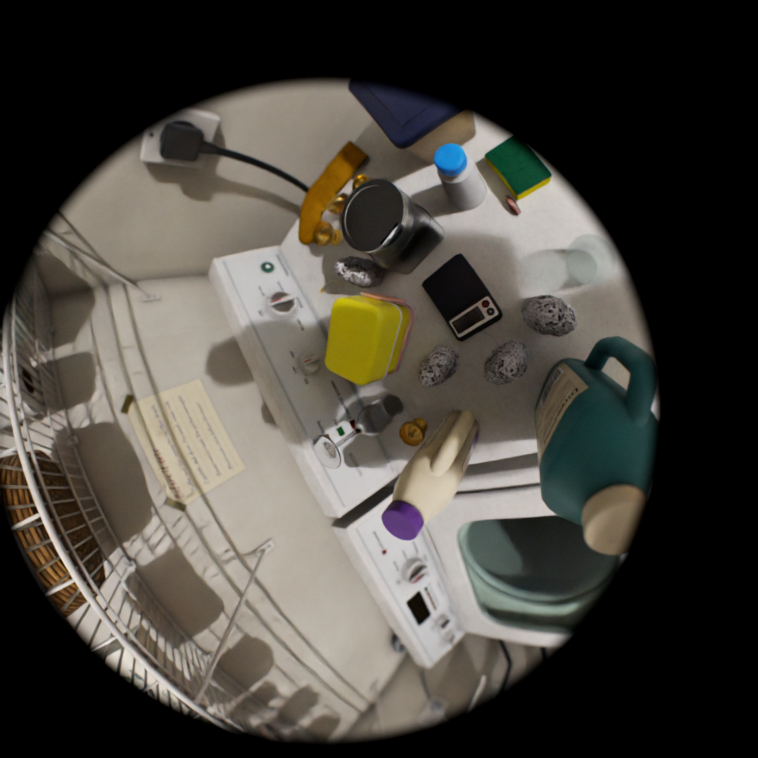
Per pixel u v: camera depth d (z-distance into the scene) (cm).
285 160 36.0
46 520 11.0
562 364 21.4
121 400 40.2
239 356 61.3
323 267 46.0
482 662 44.8
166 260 47.5
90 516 30.5
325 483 46.4
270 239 60.2
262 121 24.9
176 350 50.7
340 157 31.1
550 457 15.2
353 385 52.1
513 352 23.7
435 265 31.1
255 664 37.2
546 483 14.8
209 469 48.1
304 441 46.4
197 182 32.2
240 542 47.1
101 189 21.5
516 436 31.4
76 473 31.0
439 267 30.9
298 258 49.7
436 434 31.1
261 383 48.1
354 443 50.0
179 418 47.2
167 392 46.9
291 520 56.3
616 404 9.6
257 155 32.2
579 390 14.2
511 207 19.6
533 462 32.0
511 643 45.1
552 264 19.8
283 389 46.6
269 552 50.2
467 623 50.9
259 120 24.5
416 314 36.7
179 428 46.6
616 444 8.8
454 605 53.0
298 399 47.3
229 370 58.3
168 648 29.2
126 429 39.6
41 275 26.0
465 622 51.4
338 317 34.1
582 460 11.0
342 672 47.4
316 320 51.6
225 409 54.8
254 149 30.5
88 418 35.0
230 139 26.3
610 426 9.6
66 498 21.9
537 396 27.3
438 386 38.8
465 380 34.9
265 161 34.4
